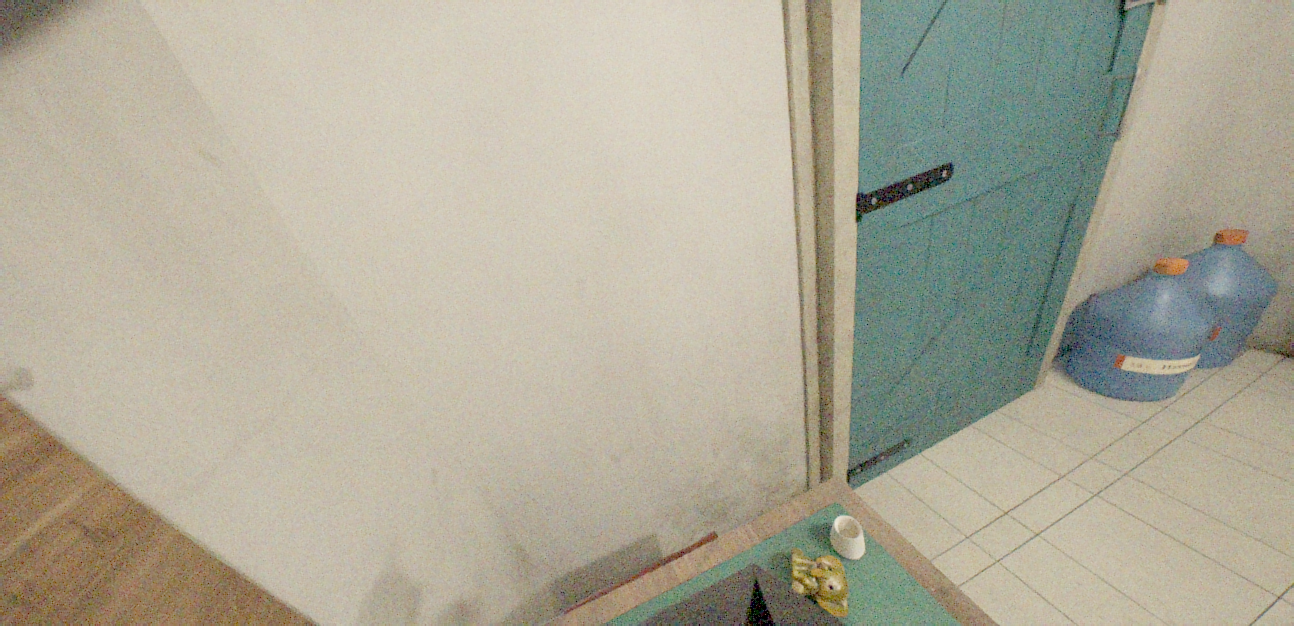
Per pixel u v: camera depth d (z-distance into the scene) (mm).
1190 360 1082
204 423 311
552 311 712
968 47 700
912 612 334
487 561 731
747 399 977
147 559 224
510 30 520
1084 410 1235
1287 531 809
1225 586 770
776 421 1051
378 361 635
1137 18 792
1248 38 1023
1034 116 812
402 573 483
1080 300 1326
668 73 607
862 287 858
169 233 343
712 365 892
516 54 534
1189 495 937
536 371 753
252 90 459
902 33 638
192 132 413
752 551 424
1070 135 874
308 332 490
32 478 186
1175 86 1019
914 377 1074
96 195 287
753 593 91
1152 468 1020
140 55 373
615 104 601
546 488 889
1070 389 1319
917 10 639
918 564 369
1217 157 1161
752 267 813
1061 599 847
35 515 182
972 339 1106
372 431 544
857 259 818
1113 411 1200
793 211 788
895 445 1194
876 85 663
